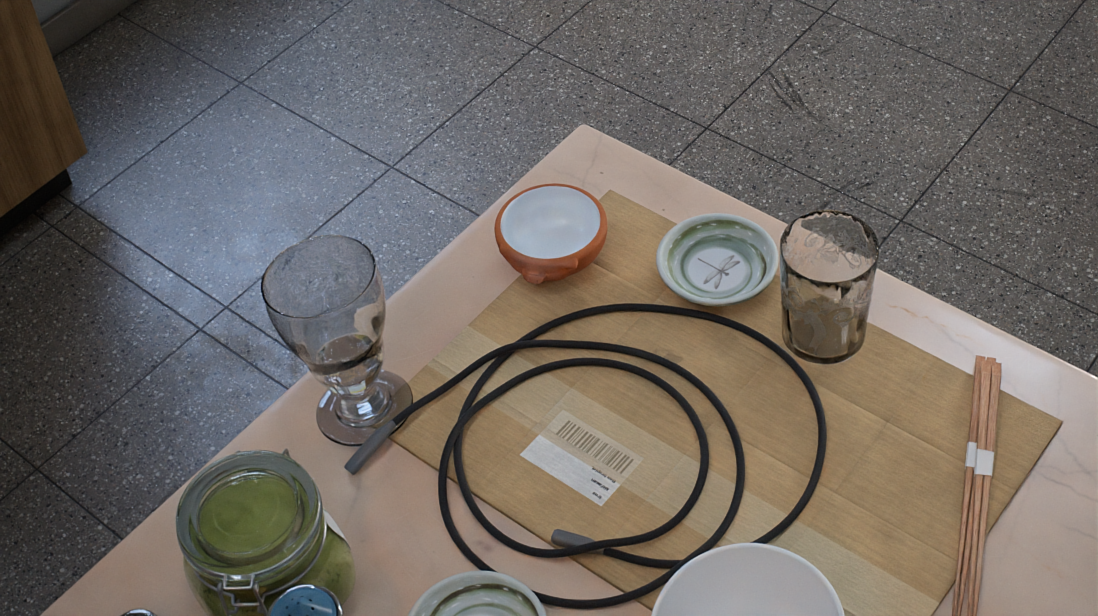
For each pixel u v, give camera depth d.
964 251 2.583
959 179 2.703
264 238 2.669
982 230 2.614
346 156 2.809
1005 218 2.632
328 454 1.147
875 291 1.241
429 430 1.155
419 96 2.919
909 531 1.075
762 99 2.874
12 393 2.440
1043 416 1.140
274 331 2.516
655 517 1.093
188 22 3.111
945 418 1.143
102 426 2.387
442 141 2.827
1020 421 1.138
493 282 1.265
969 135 2.782
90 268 2.632
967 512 1.079
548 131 2.835
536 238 1.279
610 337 1.213
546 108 2.880
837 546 1.069
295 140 2.845
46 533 2.247
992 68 2.910
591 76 2.939
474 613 1.037
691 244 1.266
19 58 2.489
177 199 2.746
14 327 2.541
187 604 1.058
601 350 1.204
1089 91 2.853
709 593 0.994
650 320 1.224
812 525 1.082
